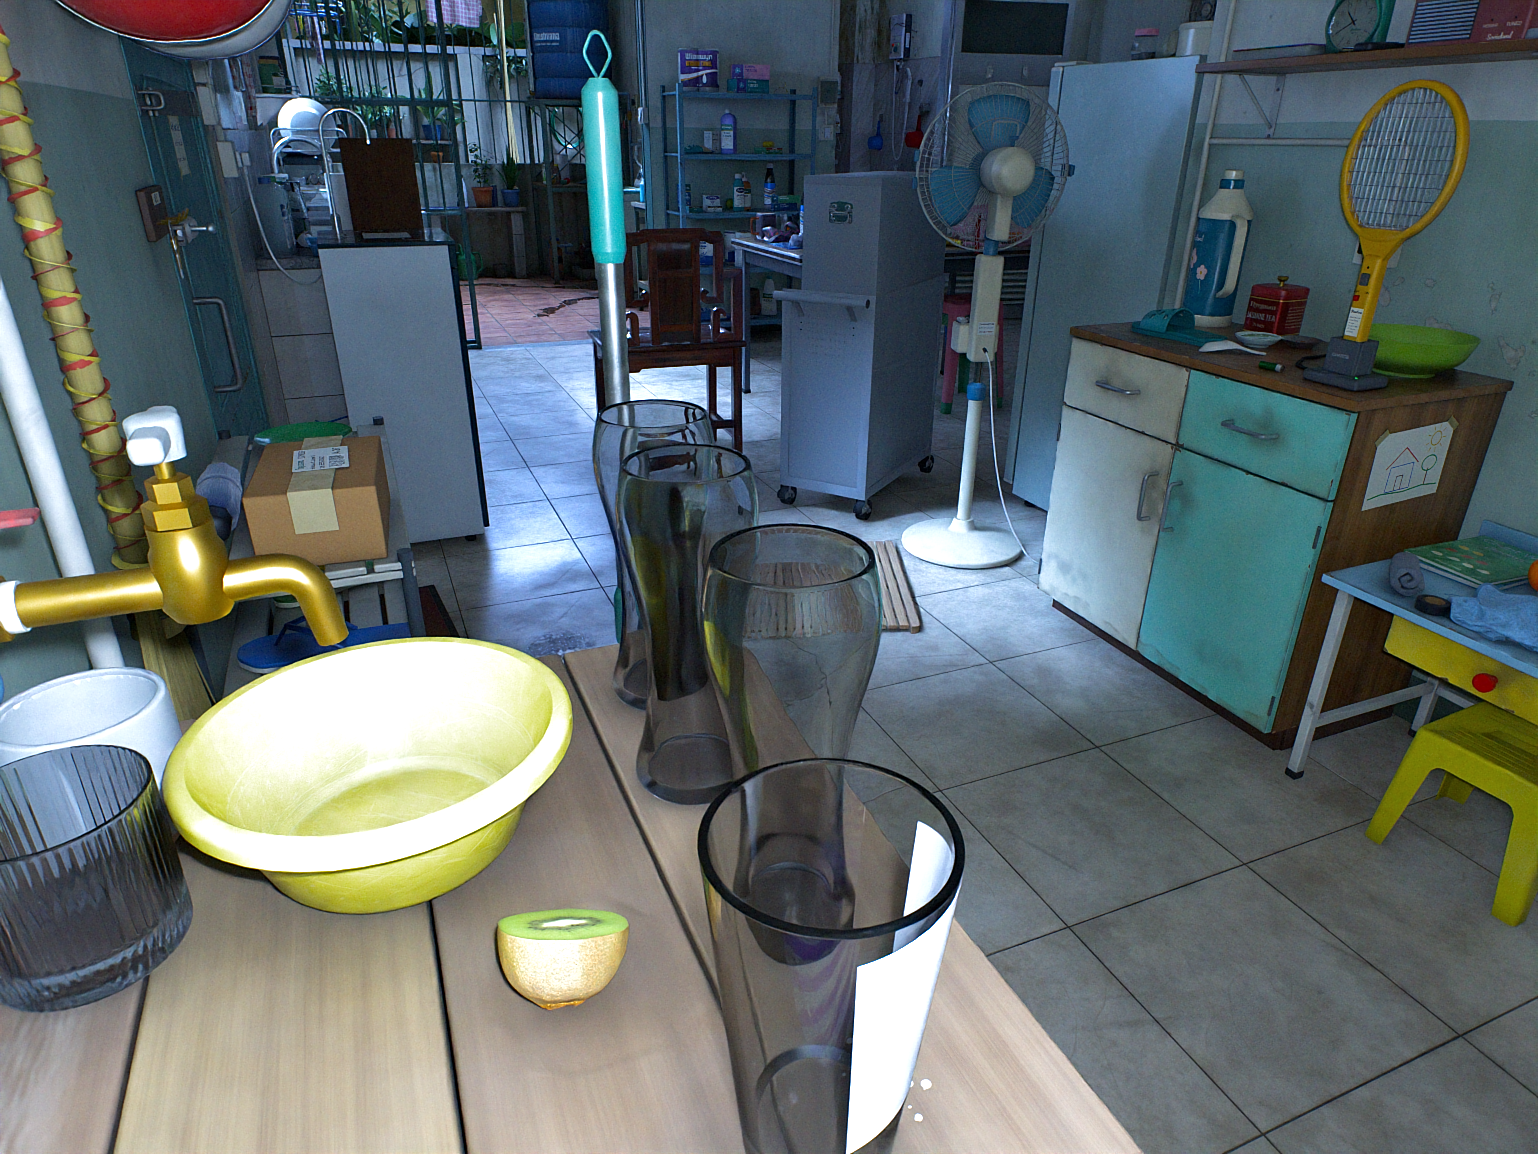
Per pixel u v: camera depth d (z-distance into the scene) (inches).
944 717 86.02
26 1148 14.64
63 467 33.32
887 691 89.94
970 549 116.85
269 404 105.58
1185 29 102.43
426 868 18.30
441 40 201.99
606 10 309.24
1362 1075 53.47
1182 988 58.82
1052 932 62.92
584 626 101.17
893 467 134.86
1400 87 64.77
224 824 16.96
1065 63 113.65
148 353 49.86
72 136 42.14
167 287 58.26
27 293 32.69
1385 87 79.25
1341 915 64.51
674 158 228.13
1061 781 77.63
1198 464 81.61
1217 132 94.79
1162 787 77.07
